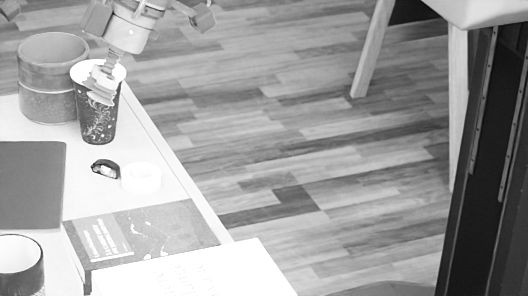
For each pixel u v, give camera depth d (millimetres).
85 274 1464
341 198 3149
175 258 1411
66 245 1541
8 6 1724
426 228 3057
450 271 2184
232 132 3396
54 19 3934
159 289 1361
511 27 1891
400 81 3716
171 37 3872
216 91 3589
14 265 1449
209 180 3182
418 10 3440
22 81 1801
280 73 3710
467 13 1644
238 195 3131
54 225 1599
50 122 1814
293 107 3537
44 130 1811
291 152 3326
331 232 3017
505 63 1914
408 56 3864
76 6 4026
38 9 3991
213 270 1397
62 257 1549
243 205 3094
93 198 1667
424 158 3343
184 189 1707
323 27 4003
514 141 1929
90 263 1474
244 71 3706
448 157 3355
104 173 1712
